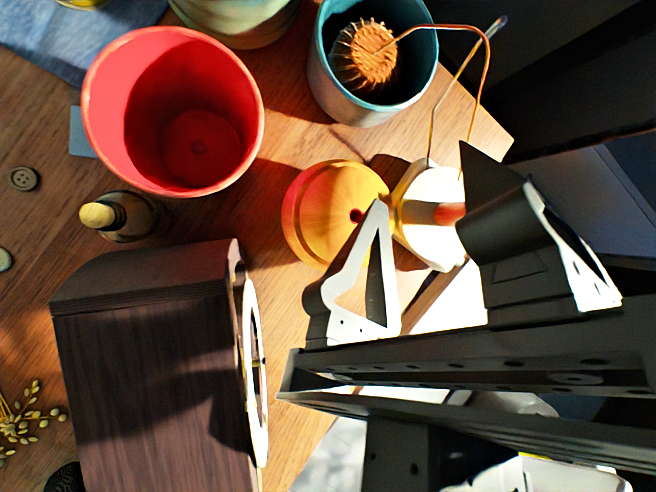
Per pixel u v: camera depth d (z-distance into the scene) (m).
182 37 0.181
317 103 0.295
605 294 0.073
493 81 1.079
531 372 0.079
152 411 0.158
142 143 0.227
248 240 0.289
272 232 0.294
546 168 0.727
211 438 0.165
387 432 0.087
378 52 0.252
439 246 0.296
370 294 0.162
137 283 0.156
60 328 0.147
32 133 0.240
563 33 0.823
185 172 0.263
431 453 0.074
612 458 0.058
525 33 0.880
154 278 0.159
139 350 0.155
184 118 0.260
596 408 0.595
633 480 1.317
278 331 0.302
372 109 0.239
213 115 0.266
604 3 0.719
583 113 0.676
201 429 0.164
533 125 0.812
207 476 0.167
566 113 0.727
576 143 0.623
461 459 0.078
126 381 0.155
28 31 0.233
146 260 0.176
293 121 0.291
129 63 0.184
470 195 0.096
